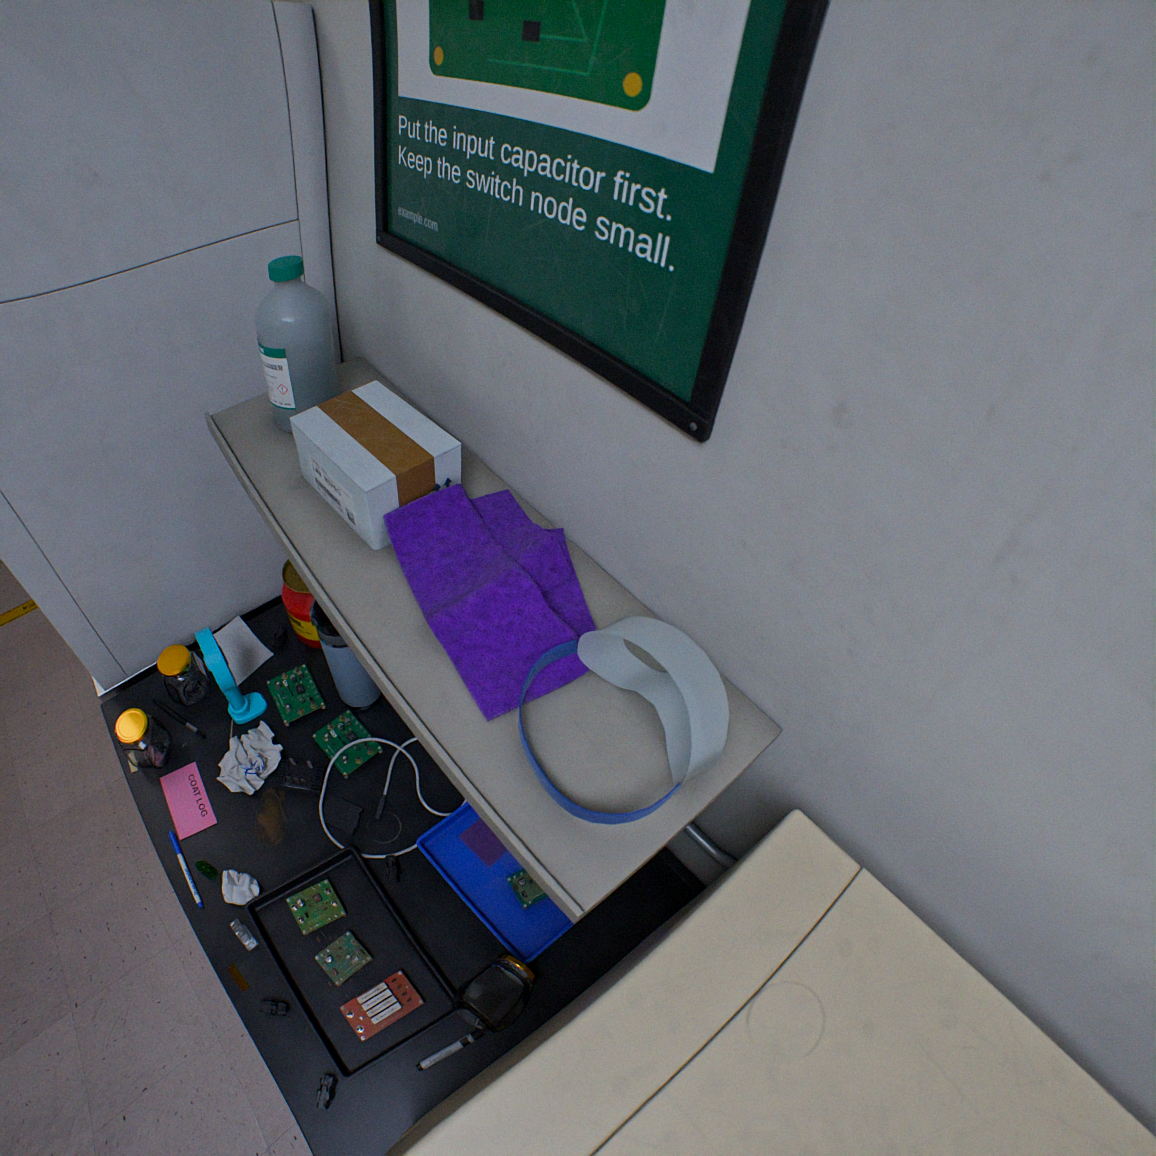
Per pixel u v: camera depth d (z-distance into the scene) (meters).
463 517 0.675
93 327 0.648
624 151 0.398
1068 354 0.255
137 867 1.548
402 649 0.581
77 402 0.689
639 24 0.328
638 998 0.360
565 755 0.530
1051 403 0.274
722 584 0.553
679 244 0.410
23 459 0.673
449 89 0.489
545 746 0.534
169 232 0.645
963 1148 0.302
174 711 1.001
